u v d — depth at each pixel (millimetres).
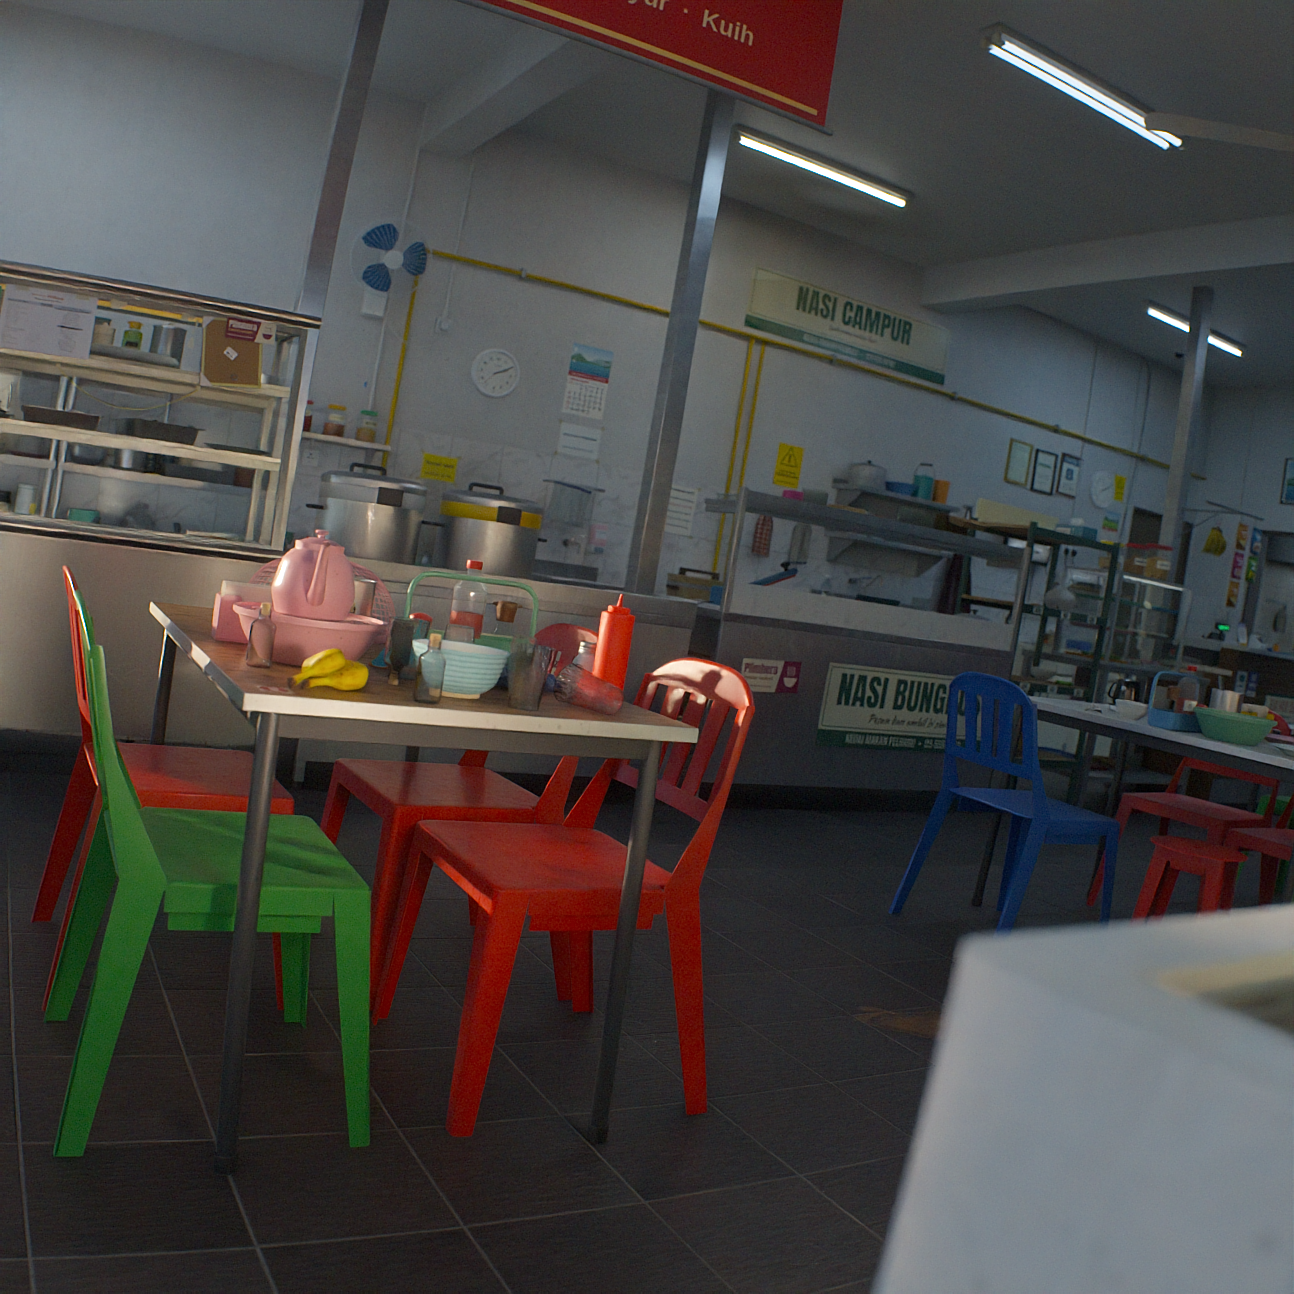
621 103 5712
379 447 5970
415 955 2669
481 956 1859
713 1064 2309
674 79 5304
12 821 3068
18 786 3431
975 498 8371
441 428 6365
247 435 5852
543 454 6685
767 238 7200
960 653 5502
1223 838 3752
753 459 7386
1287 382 8907
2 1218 1337
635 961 2877
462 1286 1428
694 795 2143
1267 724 3161
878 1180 1893
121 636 3642
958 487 8274
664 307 6921
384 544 4173
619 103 5715
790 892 3762
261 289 5764
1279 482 9037
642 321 6864
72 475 5446
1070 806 3603
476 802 2459
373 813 3942
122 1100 1731
